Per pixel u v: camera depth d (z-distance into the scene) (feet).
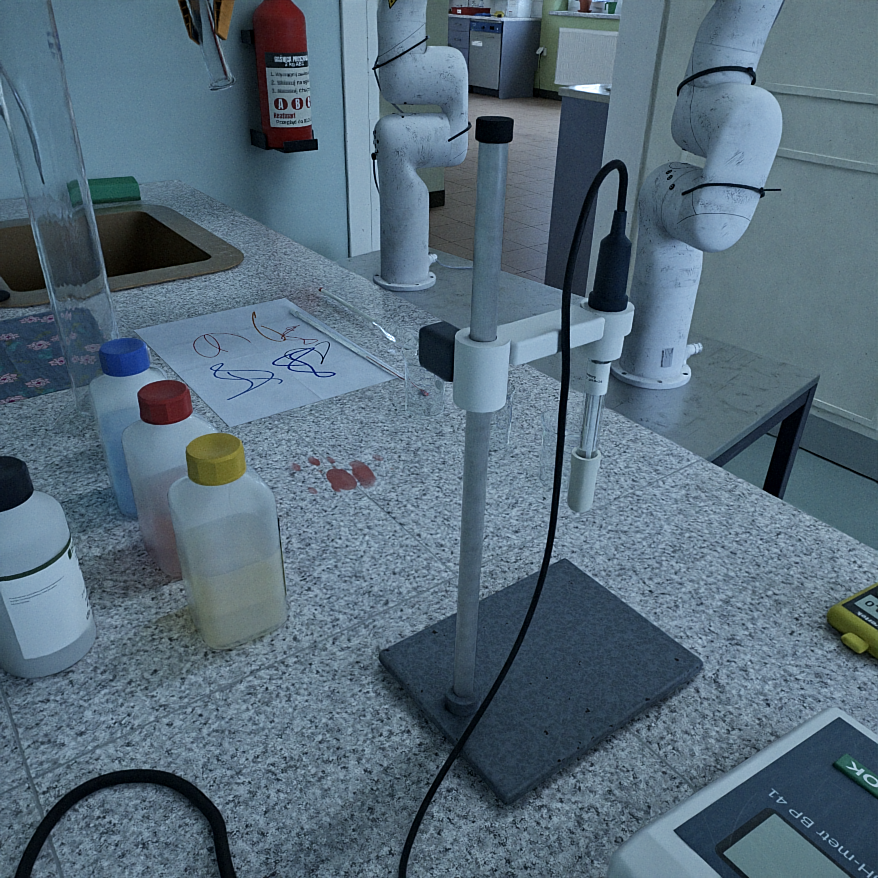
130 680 1.620
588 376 1.336
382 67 4.437
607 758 1.483
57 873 1.270
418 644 1.668
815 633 1.783
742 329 8.095
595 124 9.601
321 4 5.668
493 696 1.481
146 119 5.296
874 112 6.515
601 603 1.792
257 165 5.895
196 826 1.346
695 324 8.520
